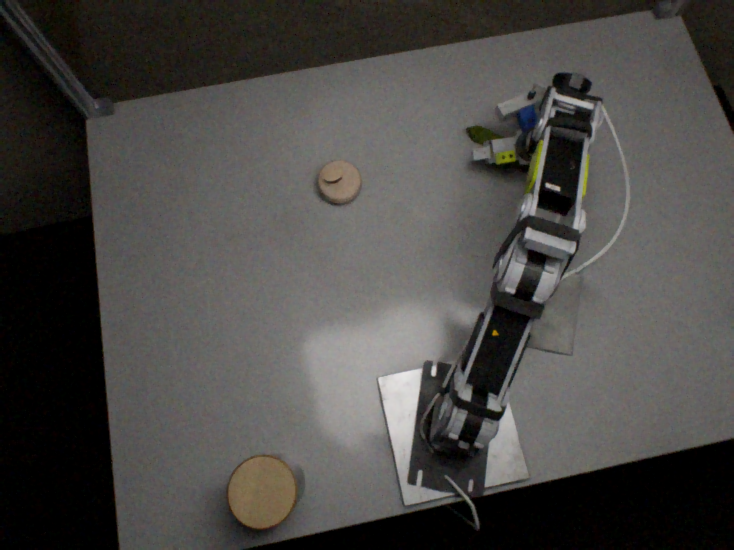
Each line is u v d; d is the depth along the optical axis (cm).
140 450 98.1
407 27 114.1
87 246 190.9
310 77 119.5
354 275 107.2
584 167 78.3
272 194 111.9
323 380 101.6
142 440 98.6
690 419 99.8
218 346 103.3
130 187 112.2
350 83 119.1
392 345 103.4
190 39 104.9
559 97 86.9
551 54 121.3
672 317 105.1
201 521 94.9
